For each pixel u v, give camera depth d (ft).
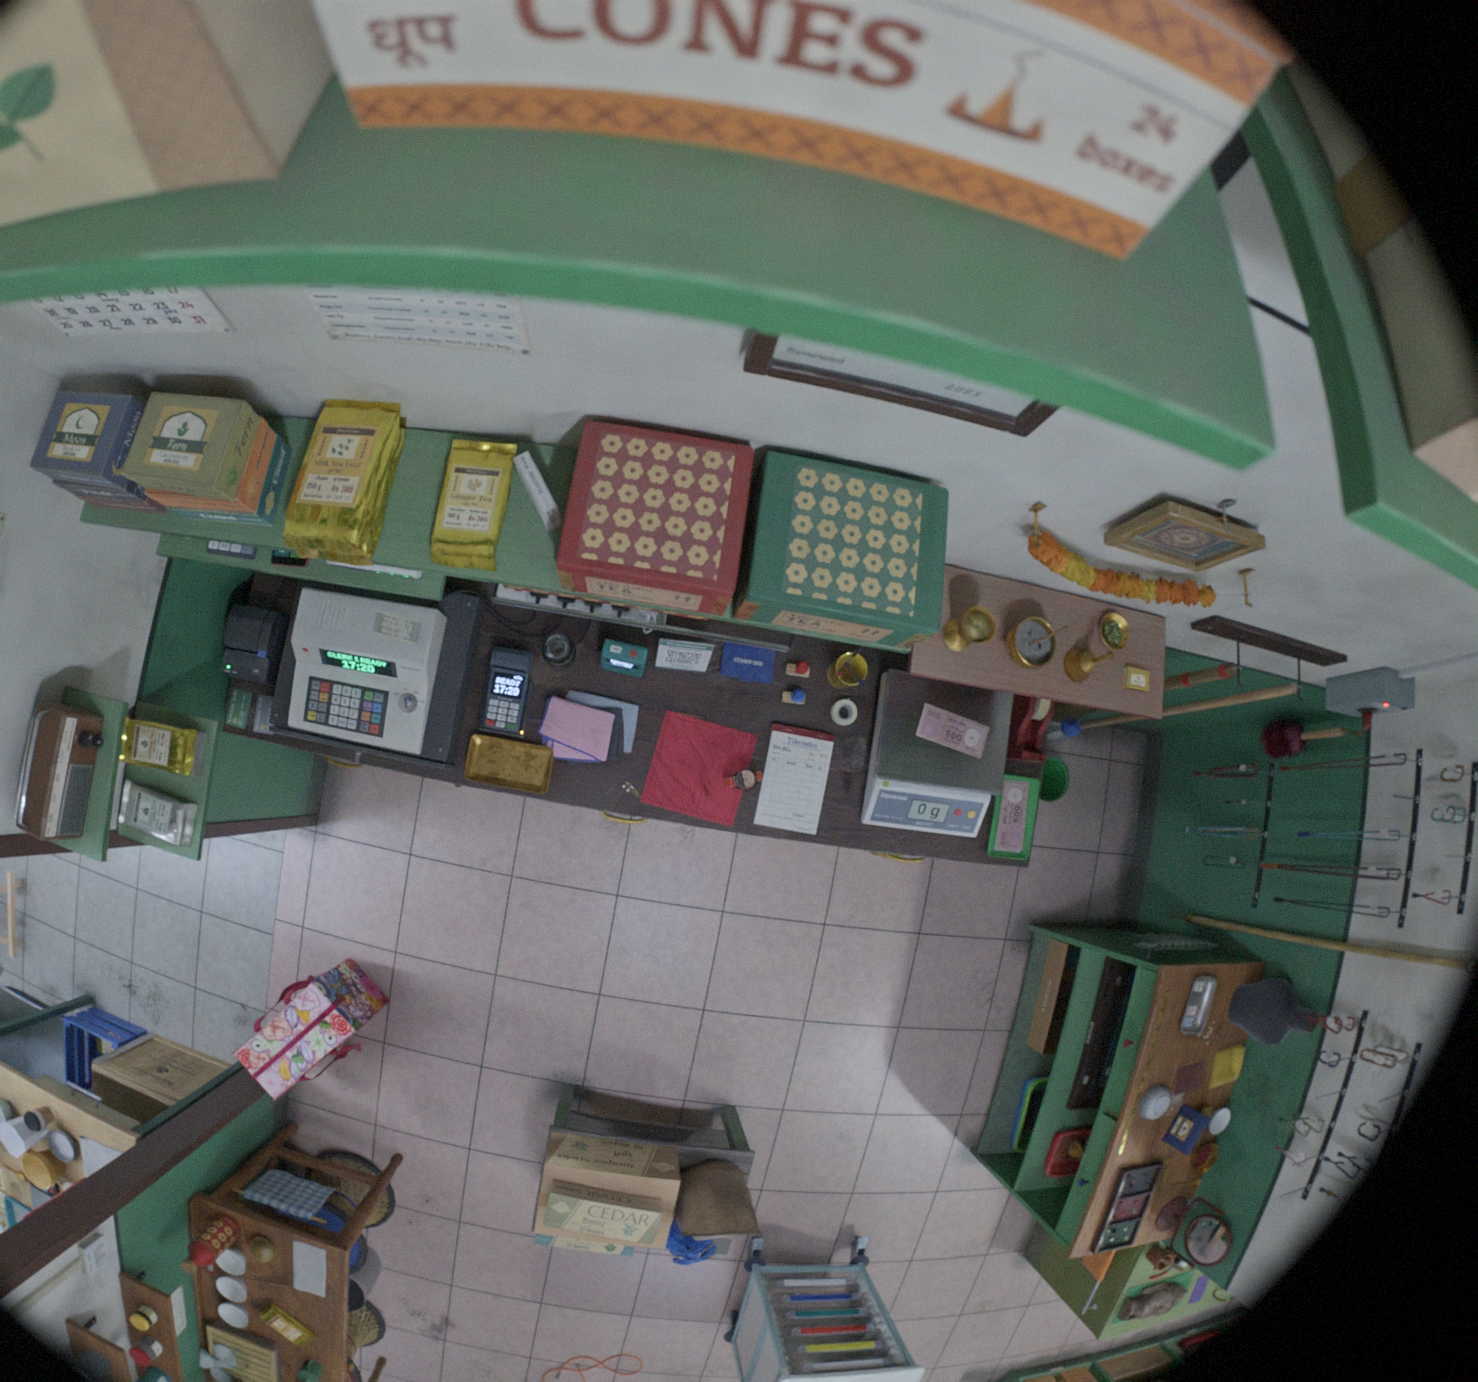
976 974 7.978
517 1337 7.215
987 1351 7.023
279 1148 6.964
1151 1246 5.243
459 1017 7.934
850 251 0.620
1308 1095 4.055
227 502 3.099
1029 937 8.033
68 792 3.475
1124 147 0.481
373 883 8.156
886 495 3.033
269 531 3.442
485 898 8.141
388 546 3.428
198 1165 5.500
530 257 0.620
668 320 2.355
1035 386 0.650
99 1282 3.568
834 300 0.612
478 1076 7.827
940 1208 7.494
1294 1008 4.477
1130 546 3.025
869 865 8.187
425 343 2.681
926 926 8.075
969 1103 7.724
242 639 5.334
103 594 4.080
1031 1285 7.211
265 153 0.593
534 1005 7.963
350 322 2.566
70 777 3.479
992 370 0.646
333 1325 5.107
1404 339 0.588
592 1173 5.805
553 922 8.105
